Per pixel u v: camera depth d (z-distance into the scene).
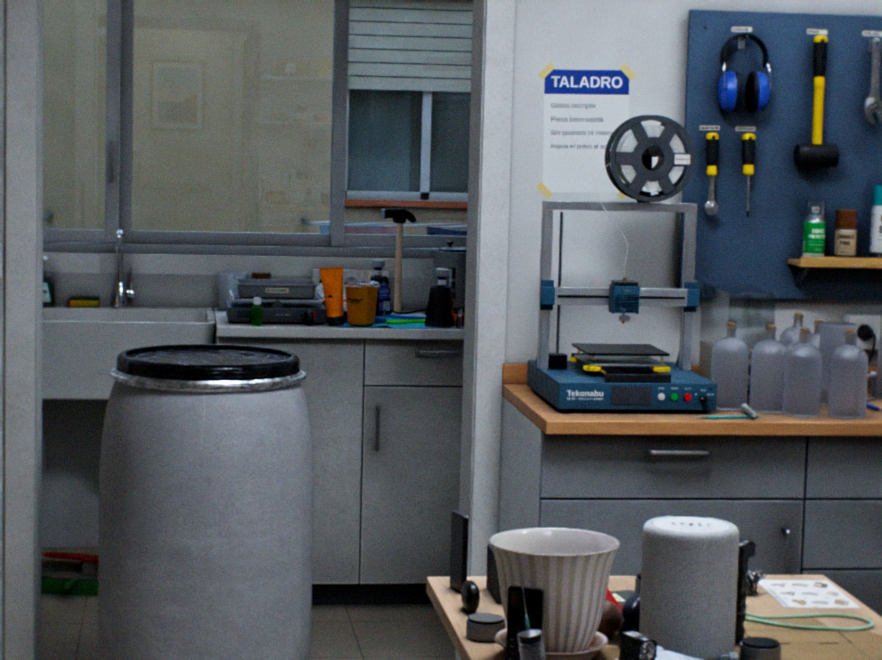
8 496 4.812
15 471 4.808
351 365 6.149
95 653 5.663
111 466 4.579
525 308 4.934
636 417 4.437
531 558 2.835
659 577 2.901
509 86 4.861
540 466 4.427
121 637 4.580
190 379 4.489
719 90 4.856
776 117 4.932
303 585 4.671
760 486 4.479
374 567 6.228
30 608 4.849
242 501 4.503
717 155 4.883
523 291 4.929
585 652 2.864
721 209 4.940
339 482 6.184
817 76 4.893
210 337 6.152
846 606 3.295
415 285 6.712
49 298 6.493
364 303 6.104
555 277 4.935
